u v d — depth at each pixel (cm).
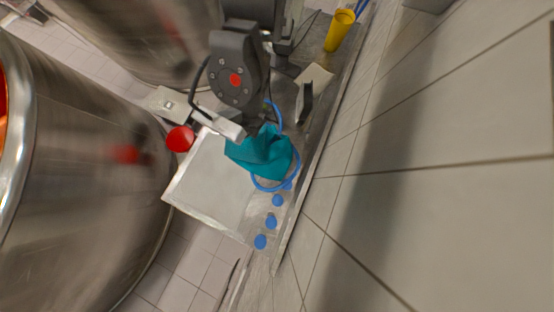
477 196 8.5
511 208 7.2
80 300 72.8
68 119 69.0
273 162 50.3
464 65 12.8
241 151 39.4
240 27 12.3
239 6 14.2
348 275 15.2
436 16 19.5
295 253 31.9
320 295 18.1
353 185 21.4
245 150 38.8
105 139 82.6
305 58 62.2
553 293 5.5
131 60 124.5
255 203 47.4
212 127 19.1
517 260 6.5
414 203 11.8
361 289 13.1
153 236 111.5
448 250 8.7
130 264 97.3
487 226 7.7
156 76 141.0
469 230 8.3
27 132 54.1
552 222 6.1
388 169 16.1
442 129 12.2
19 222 50.0
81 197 66.7
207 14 99.9
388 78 25.0
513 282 6.3
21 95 57.3
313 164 42.4
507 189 7.6
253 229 45.4
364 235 15.4
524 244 6.5
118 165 85.6
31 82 61.1
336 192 25.6
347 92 47.9
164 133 146.5
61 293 63.5
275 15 15.1
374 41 42.9
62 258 61.2
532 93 8.2
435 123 13.1
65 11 91.3
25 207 51.3
